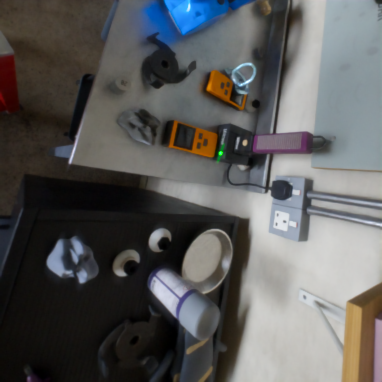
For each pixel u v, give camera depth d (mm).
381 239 431
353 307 270
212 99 602
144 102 479
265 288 577
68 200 482
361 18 543
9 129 952
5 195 934
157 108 498
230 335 614
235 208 725
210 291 569
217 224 593
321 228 516
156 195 914
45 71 1041
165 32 519
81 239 392
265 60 761
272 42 764
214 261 574
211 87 571
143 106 477
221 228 602
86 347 390
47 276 359
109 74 436
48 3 1059
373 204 433
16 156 962
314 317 478
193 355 466
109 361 412
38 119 1016
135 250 452
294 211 530
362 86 499
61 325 368
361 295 302
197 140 534
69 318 375
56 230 369
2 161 933
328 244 496
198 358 473
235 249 681
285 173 624
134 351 429
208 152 555
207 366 496
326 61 583
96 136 416
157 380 444
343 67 544
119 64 449
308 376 457
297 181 545
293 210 532
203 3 463
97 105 420
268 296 565
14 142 960
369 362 275
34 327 345
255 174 666
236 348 591
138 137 443
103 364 373
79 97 1053
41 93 1028
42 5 1044
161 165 498
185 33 500
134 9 473
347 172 508
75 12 1130
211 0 469
